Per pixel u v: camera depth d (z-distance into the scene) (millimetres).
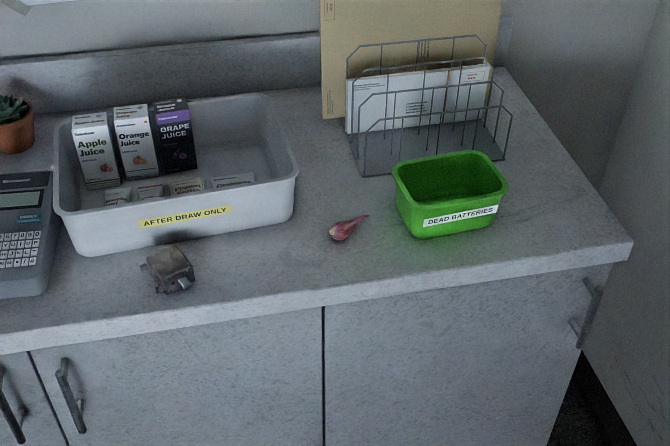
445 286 1027
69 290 970
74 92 1264
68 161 1109
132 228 996
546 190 1134
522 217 1087
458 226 1045
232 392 1128
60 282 981
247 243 1040
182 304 953
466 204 1017
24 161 1178
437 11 1187
